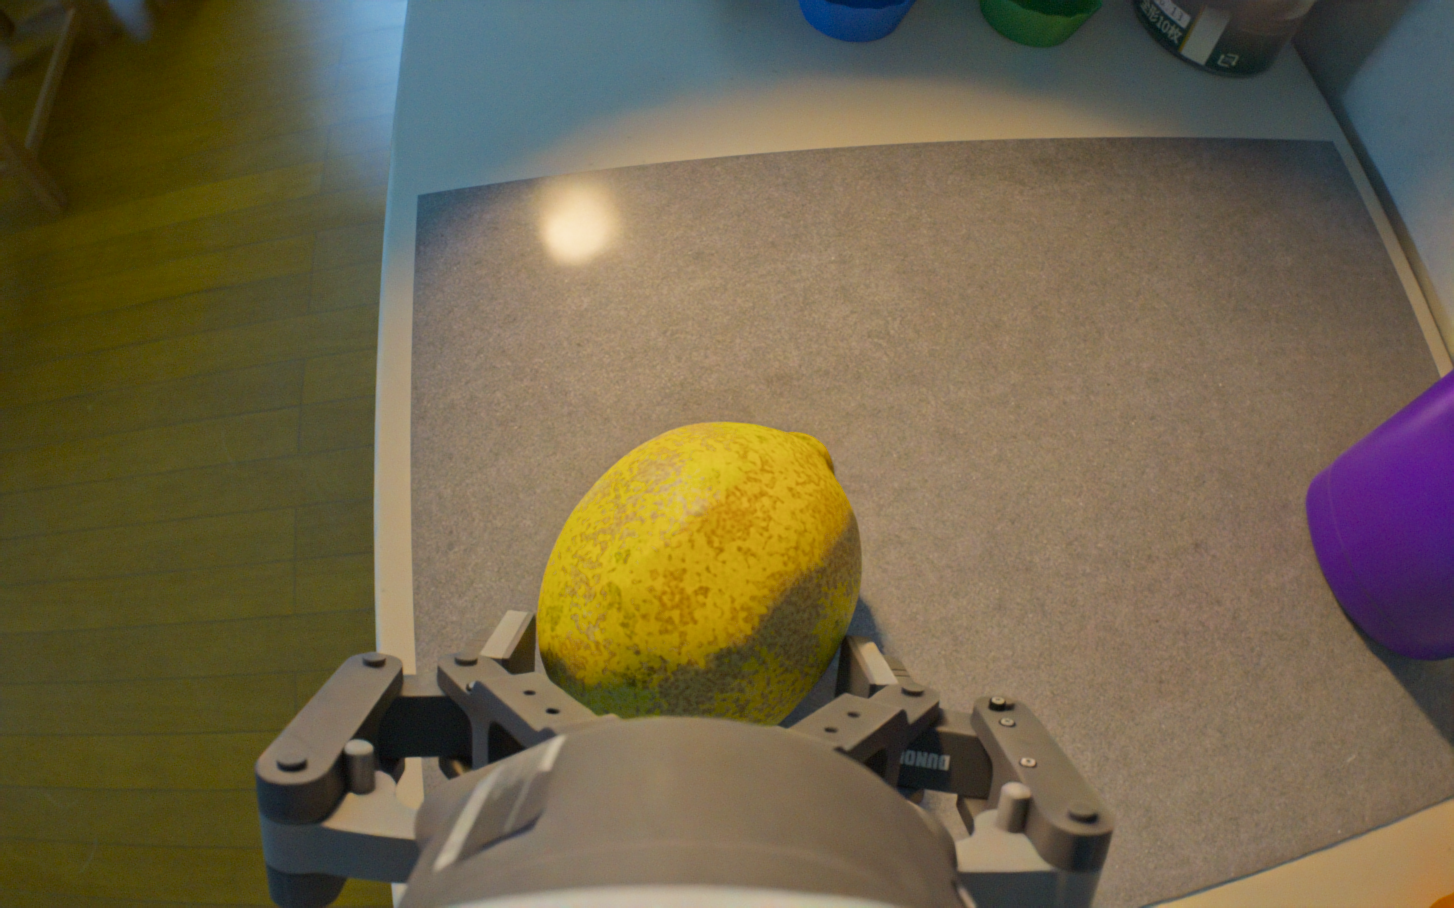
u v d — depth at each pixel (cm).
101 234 135.0
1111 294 30.8
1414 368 29.9
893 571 27.2
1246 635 26.3
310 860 12.5
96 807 100.8
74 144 143.4
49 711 105.4
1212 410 29.2
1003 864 13.1
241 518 116.3
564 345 30.0
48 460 119.4
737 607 19.9
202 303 129.2
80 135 144.2
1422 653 24.5
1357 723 25.0
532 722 14.5
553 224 31.8
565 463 28.5
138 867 98.2
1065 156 33.2
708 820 8.1
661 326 30.3
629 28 35.7
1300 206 32.7
